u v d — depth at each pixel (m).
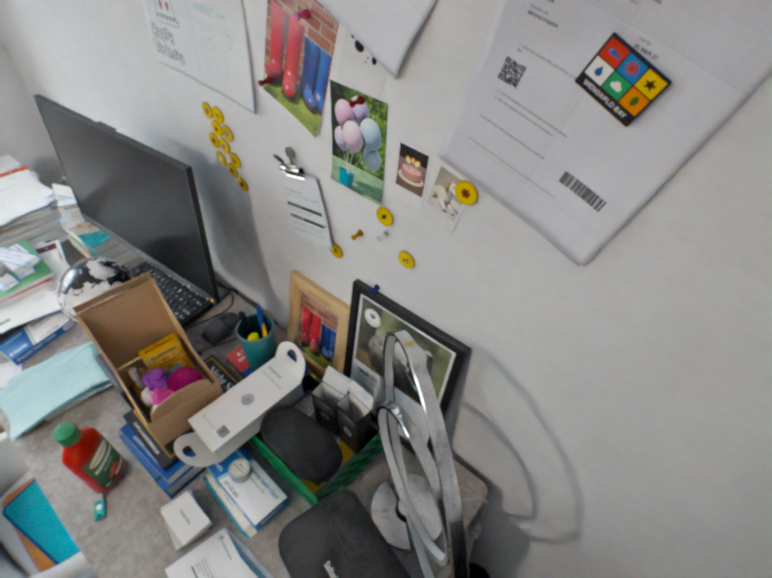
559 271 0.522
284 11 0.579
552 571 0.958
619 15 0.348
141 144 0.827
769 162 0.338
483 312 0.648
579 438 0.661
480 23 0.425
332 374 0.861
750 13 0.299
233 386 0.936
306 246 0.881
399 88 0.528
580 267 0.500
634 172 0.404
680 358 0.480
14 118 1.613
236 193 0.954
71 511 0.828
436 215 0.599
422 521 0.810
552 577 0.974
